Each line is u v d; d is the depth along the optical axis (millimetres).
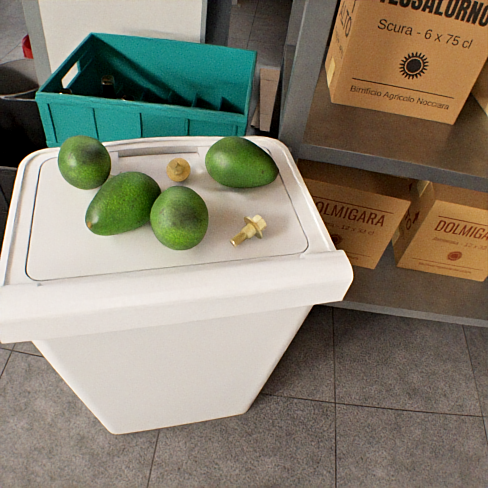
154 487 807
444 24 635
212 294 447
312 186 905
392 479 861
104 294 424
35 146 1194
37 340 465
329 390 989
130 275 464
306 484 842
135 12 978
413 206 1027
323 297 502
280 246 517
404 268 1084
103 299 422
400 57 689
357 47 685
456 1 604
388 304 1002
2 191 939
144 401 709
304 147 679
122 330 482
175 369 615
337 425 934
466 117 813
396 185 914
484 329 1151
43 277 449
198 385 696
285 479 845
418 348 1090
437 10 620
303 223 547
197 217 452
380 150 688
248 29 2369
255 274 462
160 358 570
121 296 426
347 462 880
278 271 468
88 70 934
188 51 934
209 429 900
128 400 689
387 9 630
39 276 449
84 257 473
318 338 1080
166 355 566
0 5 2365
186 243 455
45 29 1025
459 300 1033
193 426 900
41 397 897
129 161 593
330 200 925
